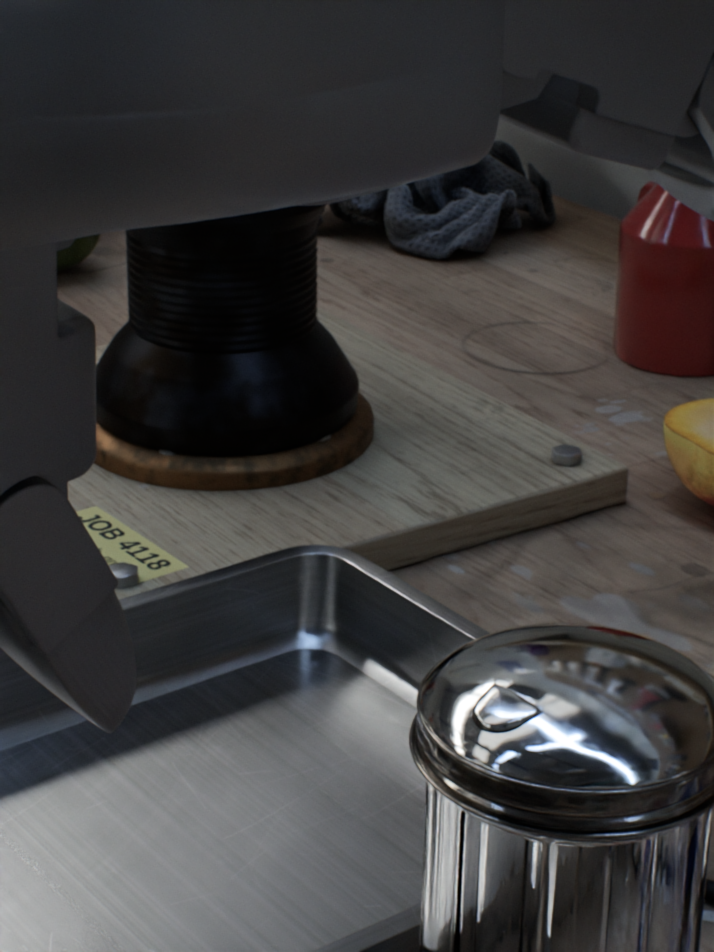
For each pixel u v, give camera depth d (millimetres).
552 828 432
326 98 215
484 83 230
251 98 210
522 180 1247
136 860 622
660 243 995
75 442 253
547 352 1050
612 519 861
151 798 654
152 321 847
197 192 215
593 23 243
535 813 433
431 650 708
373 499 833
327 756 679
